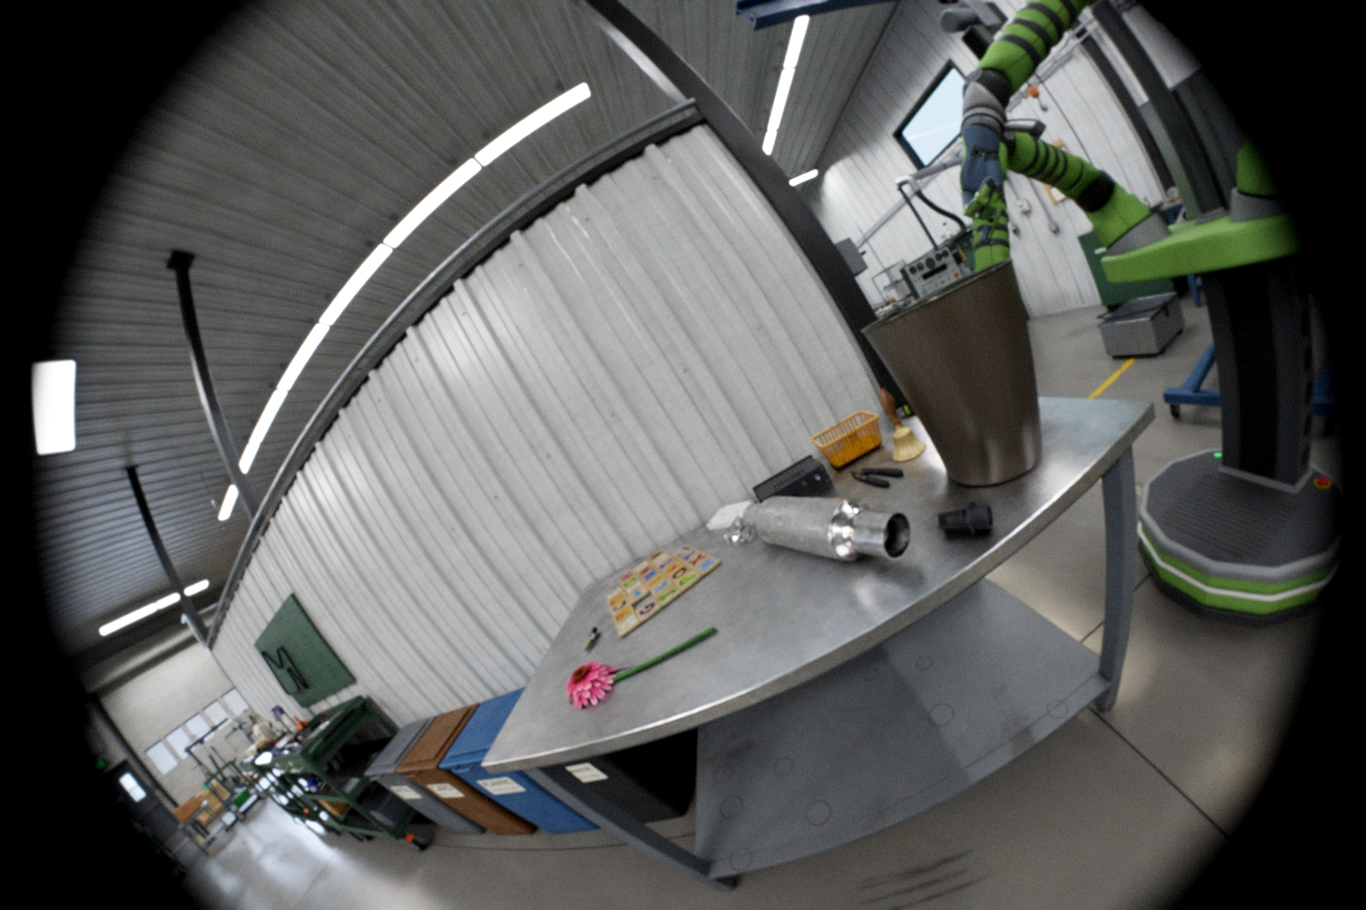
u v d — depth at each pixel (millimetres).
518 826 1023
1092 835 273
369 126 1321
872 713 823
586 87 1927
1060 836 321
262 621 1405
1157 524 530
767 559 646
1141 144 977
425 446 1081
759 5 1041
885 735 735
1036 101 1540
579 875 803
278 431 3261
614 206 897
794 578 538
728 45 2117
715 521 958
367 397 1042
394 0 666
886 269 5203
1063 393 1707
